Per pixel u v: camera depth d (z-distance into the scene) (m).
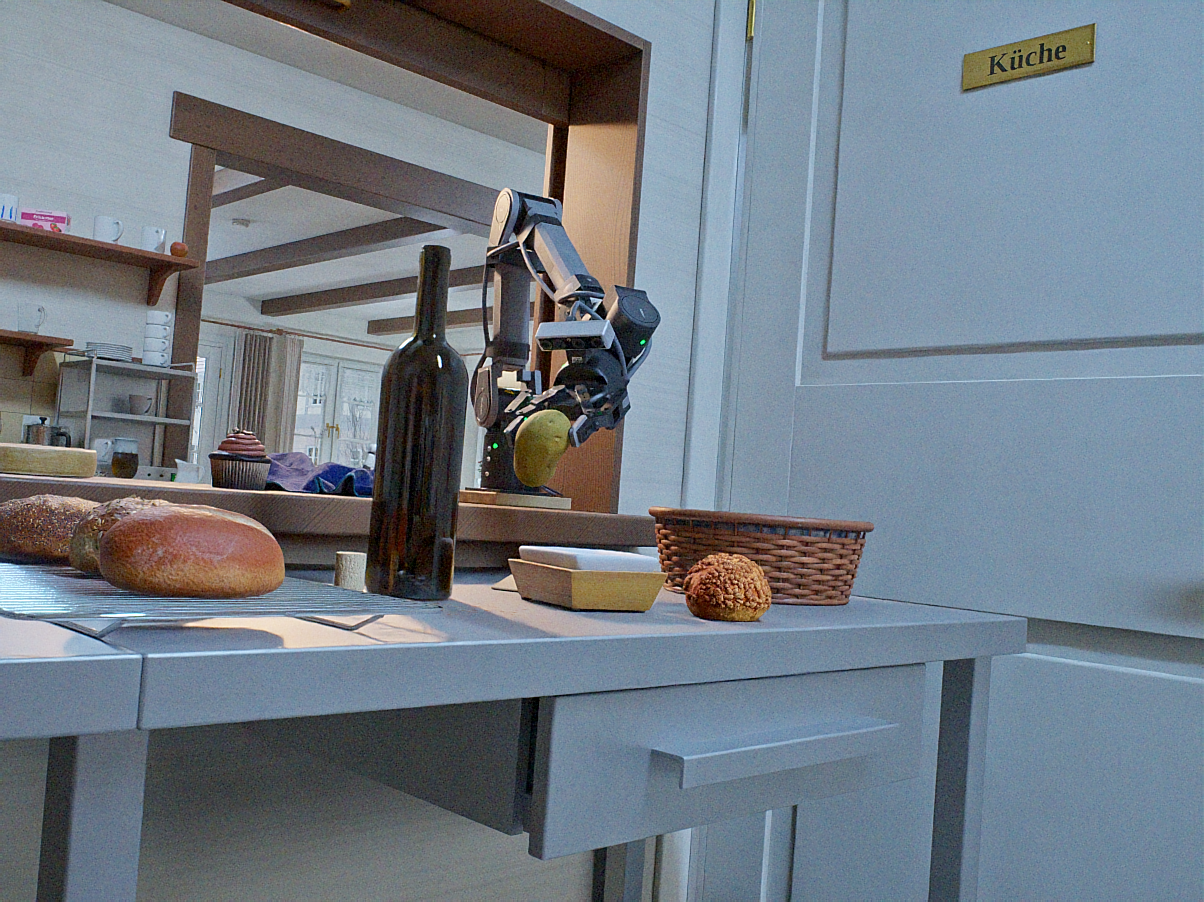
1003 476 1.456
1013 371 1.470
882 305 1.612
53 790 0.602
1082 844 1.350
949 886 1.252
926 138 1.584
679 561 1.255
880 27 1.654
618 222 1.680
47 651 0.563
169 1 3.836
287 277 8.946
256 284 9.372
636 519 1.483
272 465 1.374
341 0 1.461
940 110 1.572
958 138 1.548
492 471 1.631
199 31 4.082
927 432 1.539
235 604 0.681
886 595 1.562
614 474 1.647
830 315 1.675
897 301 1.596
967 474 1.492
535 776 0.802
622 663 0.824
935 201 1.566
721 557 1.006
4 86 3.657
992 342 1.488
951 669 1.273
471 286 8.047
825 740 0.965
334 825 1.348
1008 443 1.455
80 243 3.622
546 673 0.773
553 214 1.623
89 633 0.623
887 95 1.635
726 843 1.720
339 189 4.596
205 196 4.127
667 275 1.736
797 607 1.192
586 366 1.338
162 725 0.588
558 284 1.509
